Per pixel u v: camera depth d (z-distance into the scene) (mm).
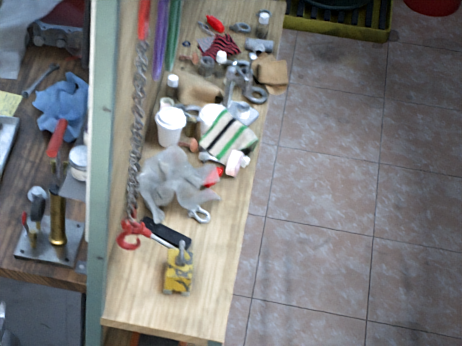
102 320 2586
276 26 3345
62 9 3347
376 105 4401
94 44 1960
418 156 4204
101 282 2477
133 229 2560
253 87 3116
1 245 2740
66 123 2485
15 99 3113
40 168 2927
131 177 2346
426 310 3696
